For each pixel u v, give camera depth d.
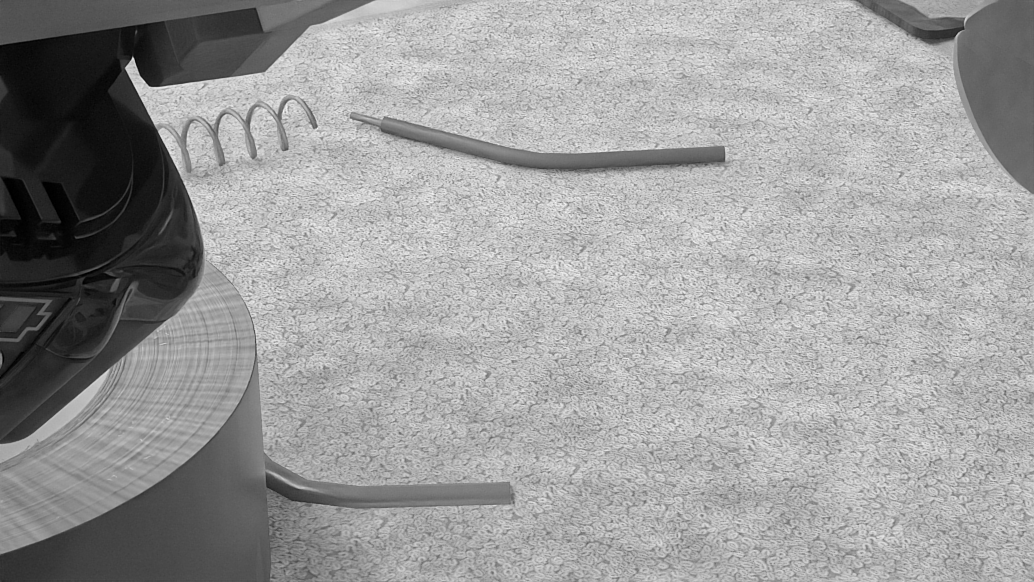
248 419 0.409
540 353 0.495
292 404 0.480
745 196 0.549
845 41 0.618
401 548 0.440
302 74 0.606
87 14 0.270
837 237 0.533
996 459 0.460
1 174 0.305
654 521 0.445
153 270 0.319
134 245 0.318
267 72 0.608
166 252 0.322
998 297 0.510
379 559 0.437
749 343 0.497
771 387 0.483
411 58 0.613
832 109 0.585
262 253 0.531
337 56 0.615
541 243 0.533
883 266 0.522
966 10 0.630
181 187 0.332
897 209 0.543
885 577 0.430
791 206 0.545
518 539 0.441
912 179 0.555
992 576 0.430
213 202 0.551
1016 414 0.473
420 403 0.480
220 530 0.402
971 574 0.430
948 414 0.473
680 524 0.444
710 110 0.586
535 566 0.434
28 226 0.305
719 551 0.437
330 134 0.578
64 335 0.309
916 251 0.527
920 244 0.530
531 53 0.614
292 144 0.574
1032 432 0.468
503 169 0.562
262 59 0.333
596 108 0.588
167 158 0.334
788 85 0.597
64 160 0.313
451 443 0.468
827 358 0.491
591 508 0.449
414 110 0.588
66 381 0.317
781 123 0.580
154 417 0.400
